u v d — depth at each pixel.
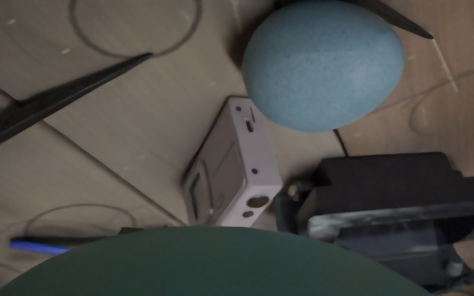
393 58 0.207
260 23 0.256
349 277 0.057
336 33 0.207
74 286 0.053
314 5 0.221
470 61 0.316
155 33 0.248
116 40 0.246
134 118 0.297
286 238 0.065
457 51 0.305
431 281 0.402
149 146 0.323
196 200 0.333
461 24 0.286
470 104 0.357
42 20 0.228
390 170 0.381
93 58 0.253
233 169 0.282
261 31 0.230
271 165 0.277
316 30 0.210
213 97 0.296
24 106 0.278
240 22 0.253
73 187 0.343
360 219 0.353
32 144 0.298
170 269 0.054
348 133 0.356
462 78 0.329
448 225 0.411
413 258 0.417
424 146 0.393
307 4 0.224
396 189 0.372
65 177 0.332
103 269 0.056
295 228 0.407
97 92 0.273
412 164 0.389
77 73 0.259
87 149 0.313
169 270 0.054
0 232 0.373
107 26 0.238
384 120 0.352
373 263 0.066
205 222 0.312
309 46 0.210
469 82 0.334
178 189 0.374
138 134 0.310
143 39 0.249
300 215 0.382
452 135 0.388
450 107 0.355
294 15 0.221
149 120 0.301
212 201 0.306
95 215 0.380
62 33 0.236
